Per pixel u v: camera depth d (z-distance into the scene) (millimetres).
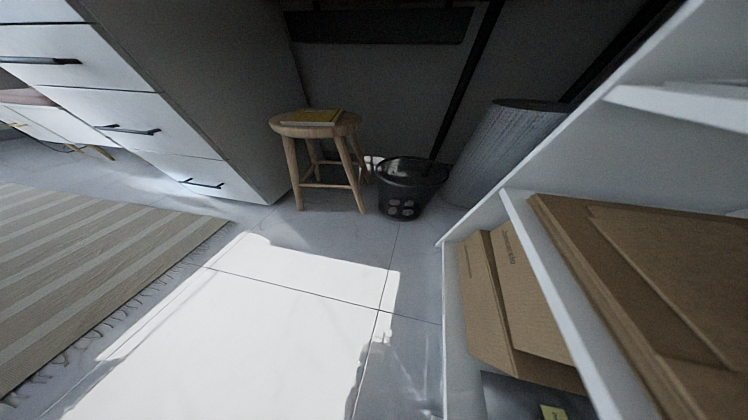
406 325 442
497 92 658
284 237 653
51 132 936
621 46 452
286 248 615
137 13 305
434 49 591
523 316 258
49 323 428
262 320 445
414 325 442
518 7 481
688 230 208
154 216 720
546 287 183
